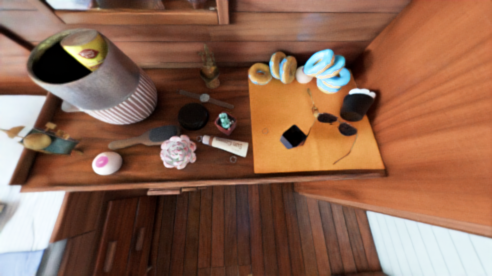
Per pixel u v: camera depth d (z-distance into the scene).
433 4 0.346
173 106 0.524
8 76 0.567
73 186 0.402
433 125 0.353
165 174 0.448
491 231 0.276
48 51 0.328
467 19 0.297
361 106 0.457
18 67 0.528
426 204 0.371
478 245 0.655
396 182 0.440
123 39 0.463
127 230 0.804
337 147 0.489
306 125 0.511
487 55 0.274
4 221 0.536
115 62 0.324
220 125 0.452
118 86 0.342
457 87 0.313
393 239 1.020
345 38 0.491
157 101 0.528
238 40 0.482
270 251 1.123
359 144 0.495
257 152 0.476
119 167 0.439
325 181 0.805
